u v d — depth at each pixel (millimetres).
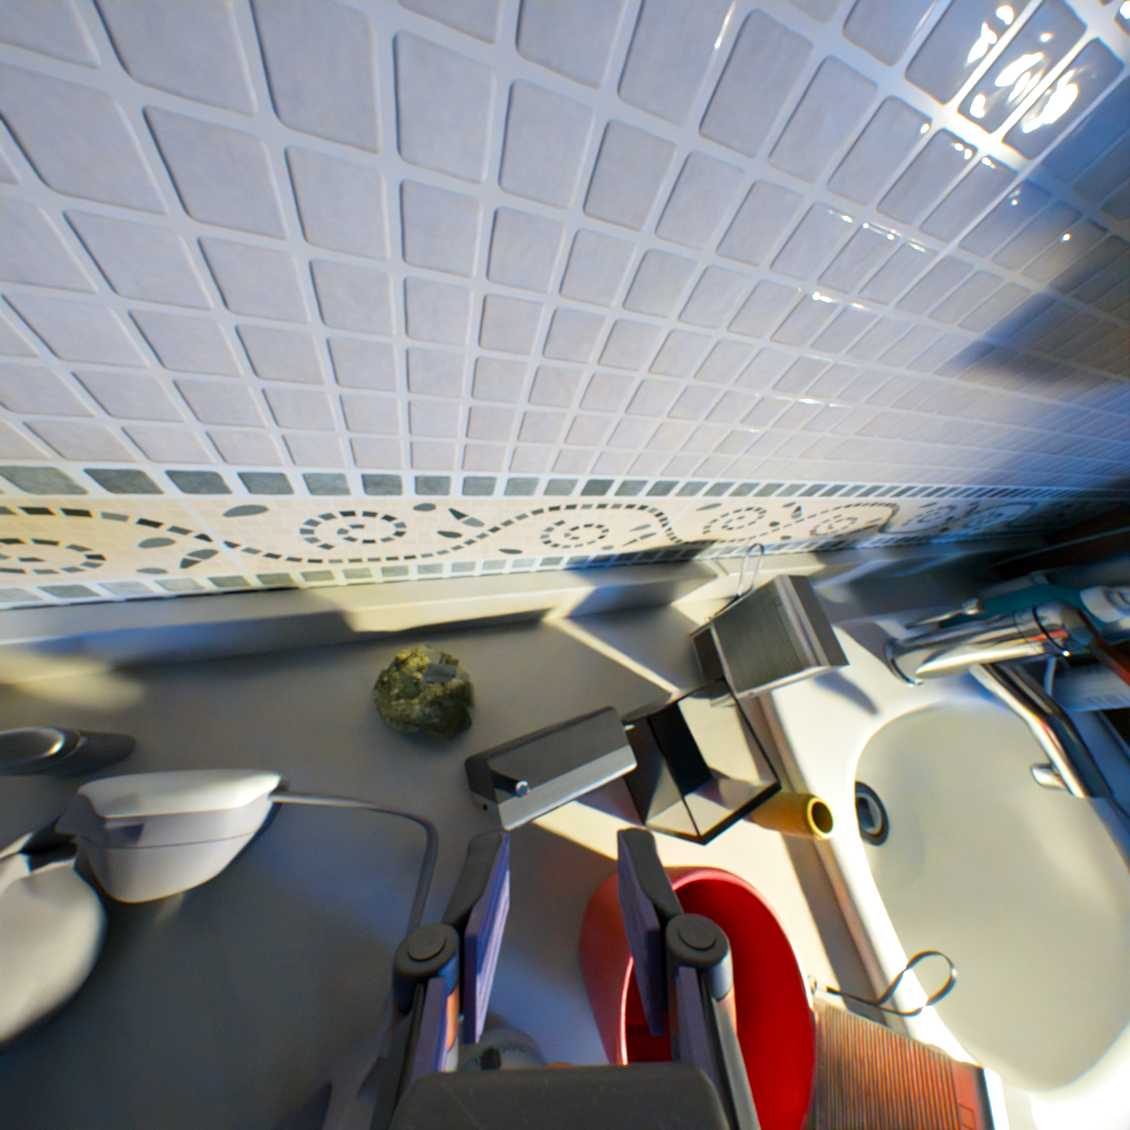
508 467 178
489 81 74
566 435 167
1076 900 419
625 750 198
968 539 510
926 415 215
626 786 306
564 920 256
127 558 177
